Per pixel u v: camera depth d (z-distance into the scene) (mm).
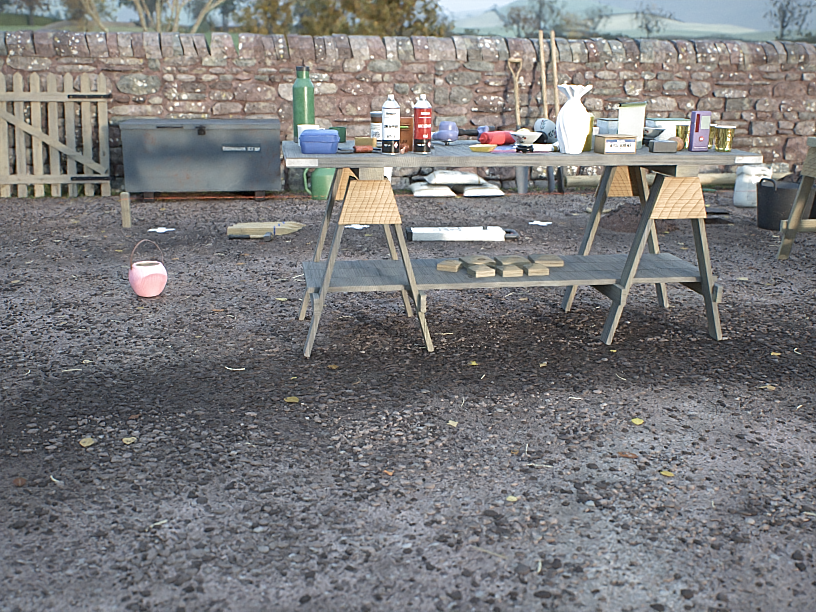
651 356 3432
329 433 2692
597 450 2592
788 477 2436
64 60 7186
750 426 2765
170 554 2020
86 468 2436
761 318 3958
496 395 3006
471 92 7759
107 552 2030
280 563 1992
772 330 3768
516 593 1882
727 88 8123
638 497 2314
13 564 1976
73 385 3051
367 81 7613
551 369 3276
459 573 1960
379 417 2811
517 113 7661
